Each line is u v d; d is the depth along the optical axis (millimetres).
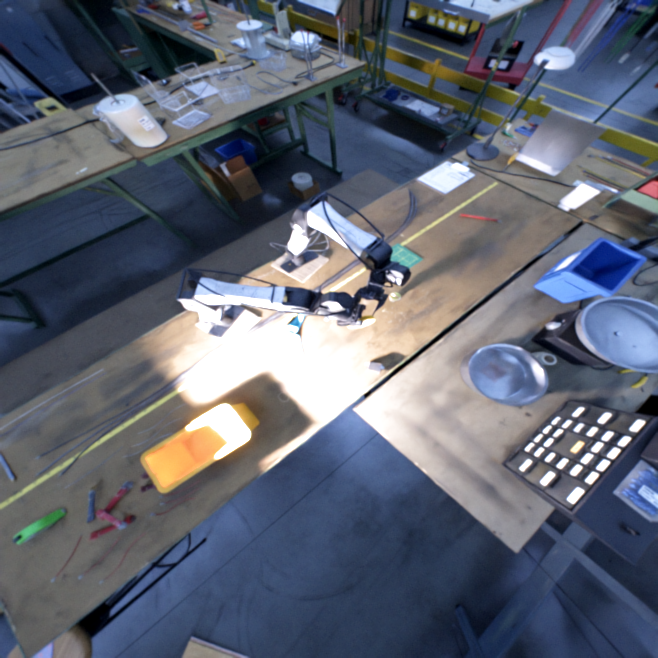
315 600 1150
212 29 1637
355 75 1473
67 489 620
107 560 564
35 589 546
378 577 1178
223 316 713
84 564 562
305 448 1399
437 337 1645
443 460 632
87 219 2108
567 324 669
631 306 612
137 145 1153
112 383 721
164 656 1087
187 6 1705
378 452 1385
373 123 2572
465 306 801
